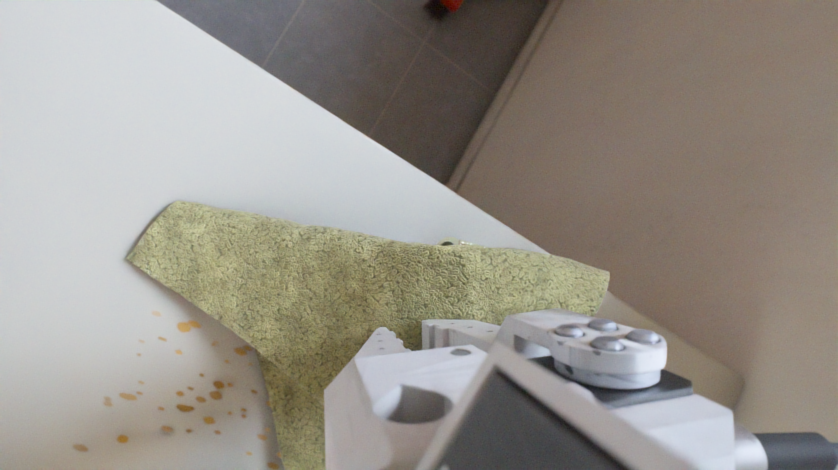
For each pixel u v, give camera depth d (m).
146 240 0.187
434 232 0.229
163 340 0.194
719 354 0.330
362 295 0.167
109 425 0.190
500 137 1.035
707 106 0.480
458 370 0.080
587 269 0.161
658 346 0.081
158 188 0.191
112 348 0.189
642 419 0.070
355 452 0.060
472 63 1.184
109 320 0.188
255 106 0.201
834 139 0.339
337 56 1.080
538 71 1.043
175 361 0.196
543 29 1.152
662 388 0.080
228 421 0.204
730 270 0.357
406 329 0.163
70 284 0.183
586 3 0.997
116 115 0.185
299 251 0.180
